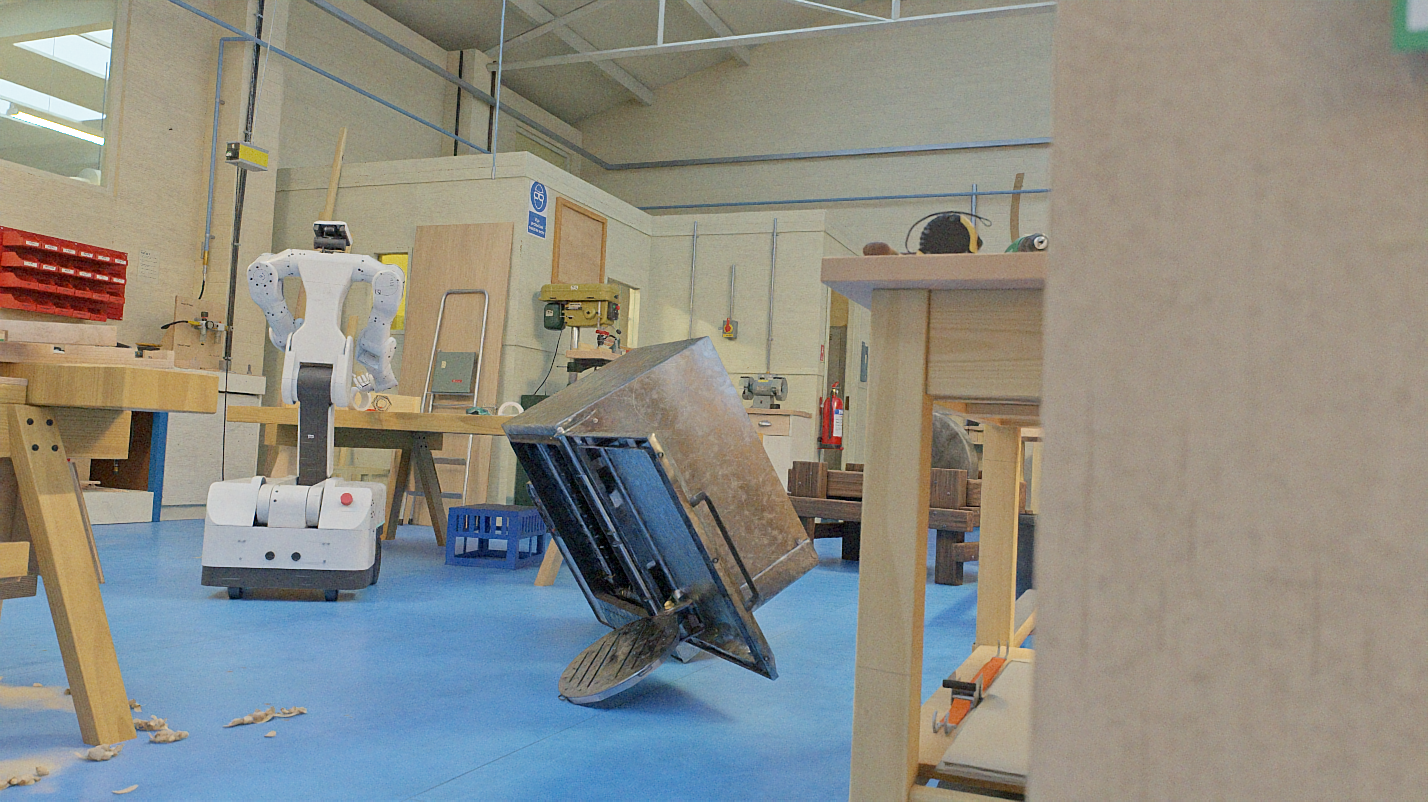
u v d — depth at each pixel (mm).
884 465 1255
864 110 10488
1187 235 388
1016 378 1215
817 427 7889
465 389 6597
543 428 2741
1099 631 391
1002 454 2167
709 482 2821
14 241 5778
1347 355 366
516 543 4644
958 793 1229
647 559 2624
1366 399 363
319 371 3820
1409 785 352
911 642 1230
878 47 10474
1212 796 374
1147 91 397
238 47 6985
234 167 6931
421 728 2045
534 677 2537
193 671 2420
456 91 9368
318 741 1925
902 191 10291
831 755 2004
